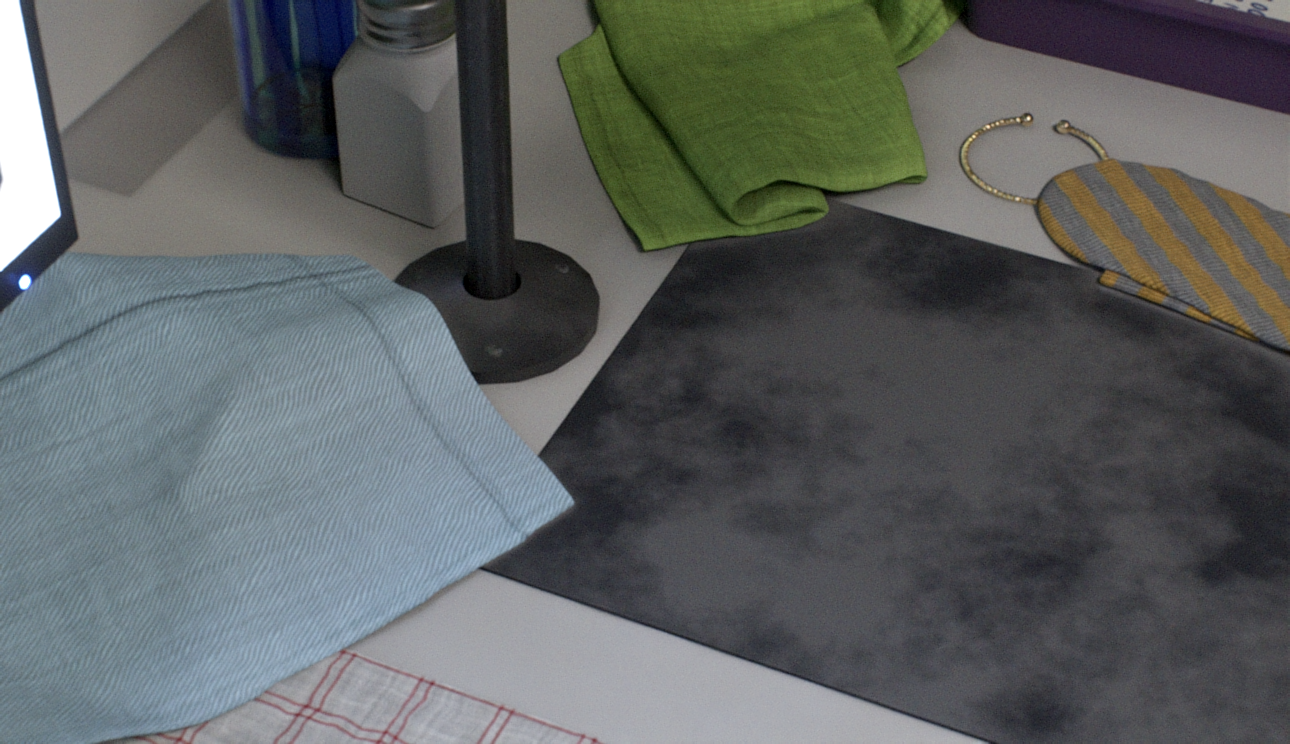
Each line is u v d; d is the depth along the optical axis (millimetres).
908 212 912
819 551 765
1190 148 947
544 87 975
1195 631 740
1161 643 736
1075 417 818
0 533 764
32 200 610
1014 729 708
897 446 805
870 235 897
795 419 815
